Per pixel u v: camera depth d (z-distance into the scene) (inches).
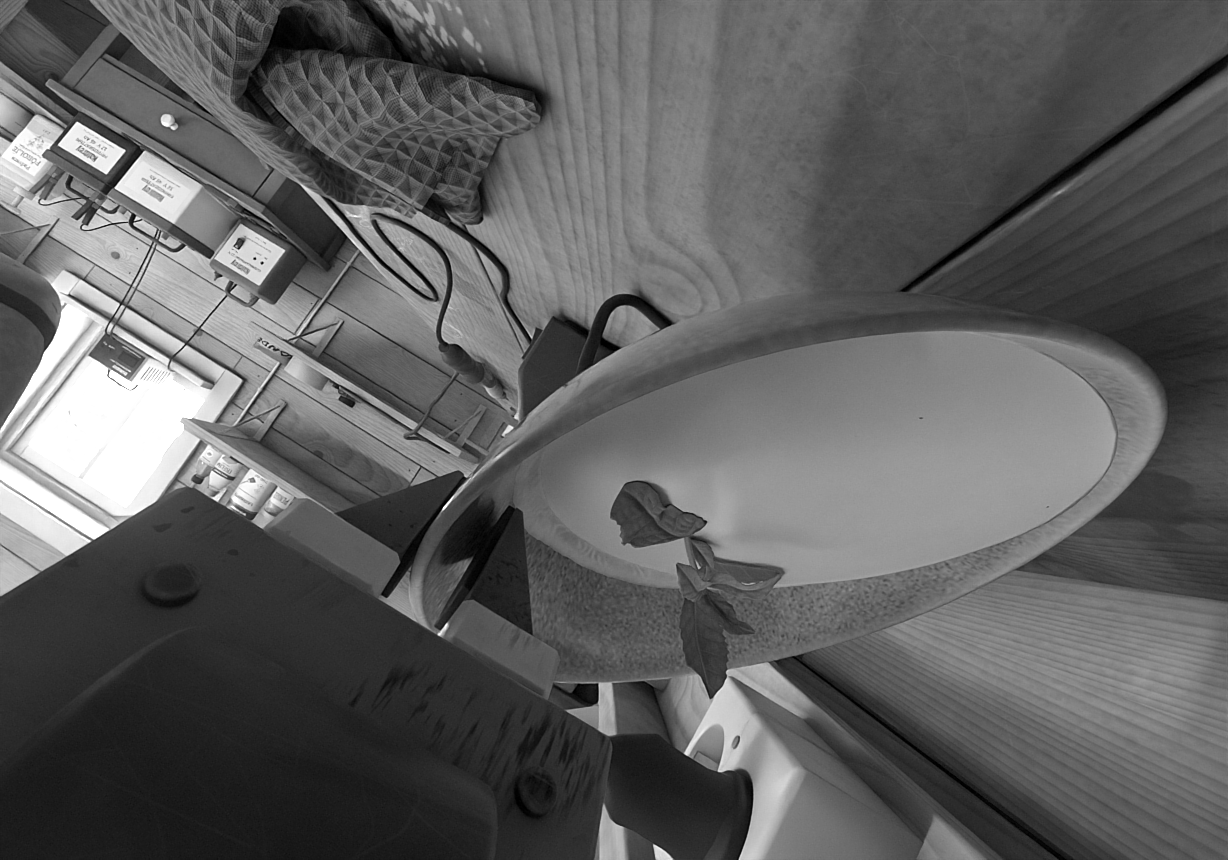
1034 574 13.81
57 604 2.51
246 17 7.04
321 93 7.76
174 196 62.74
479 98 7.18
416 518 4.77
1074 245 4.93
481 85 7.06
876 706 16.57
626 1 5.20
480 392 72.09
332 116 7.90
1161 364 5.61
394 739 2.43
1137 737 9.75
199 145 60.71
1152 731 9.59
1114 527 9.24
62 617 2.48
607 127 7.06
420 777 2.28
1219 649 9.34
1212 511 7.37
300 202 64.59
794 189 6.23
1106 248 4.79
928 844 6.24
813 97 5.03
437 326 18.21
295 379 72.03
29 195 70.58
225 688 2.09
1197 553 8.55
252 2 6.92
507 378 36.01
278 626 2.96
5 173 69.15
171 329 72.80
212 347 72.52
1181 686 9.56
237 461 61.47
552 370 15.46
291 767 1.98
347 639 3.12
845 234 6.43
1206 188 3.96
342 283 74.02
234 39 7.20
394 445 70.95
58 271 73.75
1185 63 3.41
